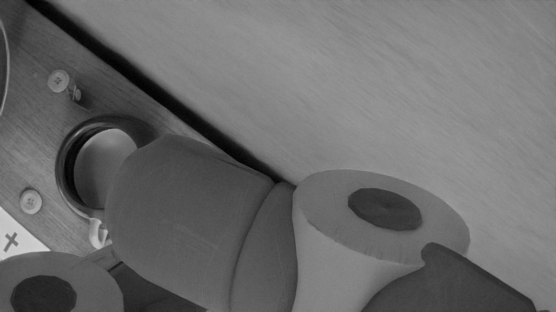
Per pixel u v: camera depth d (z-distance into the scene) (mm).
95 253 87
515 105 114
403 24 120
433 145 175
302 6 148
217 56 267
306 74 201
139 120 472
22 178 495
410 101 156
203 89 381
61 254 80
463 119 141
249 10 179
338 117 222
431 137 170
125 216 59
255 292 53
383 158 230
